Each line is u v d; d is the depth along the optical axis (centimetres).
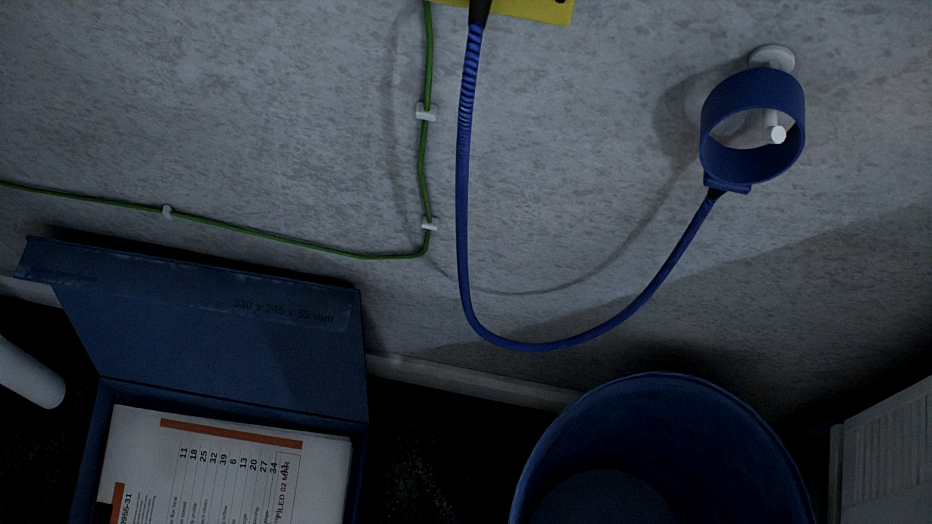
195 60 50.6
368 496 102.3
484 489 102.9
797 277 61.3
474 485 103.0
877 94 40.9
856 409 86.5
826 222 53.3
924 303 60.9
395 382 106.4
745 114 44.9
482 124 51.1
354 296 78.8
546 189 56.9
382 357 100.5
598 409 80.7
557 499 102.3
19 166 70.8
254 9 44.9
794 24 37.8
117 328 90.7
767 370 80.8
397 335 93.6
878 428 70.4
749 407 76.0
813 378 80.4
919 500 61.3
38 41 51.7
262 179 64.0
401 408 105.5
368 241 71.0
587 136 50.0
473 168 56.3
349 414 98.4
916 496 61.9
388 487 102.6
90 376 105.5
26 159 69.2
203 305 77.3
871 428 71.8
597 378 93.8
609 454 97.9
